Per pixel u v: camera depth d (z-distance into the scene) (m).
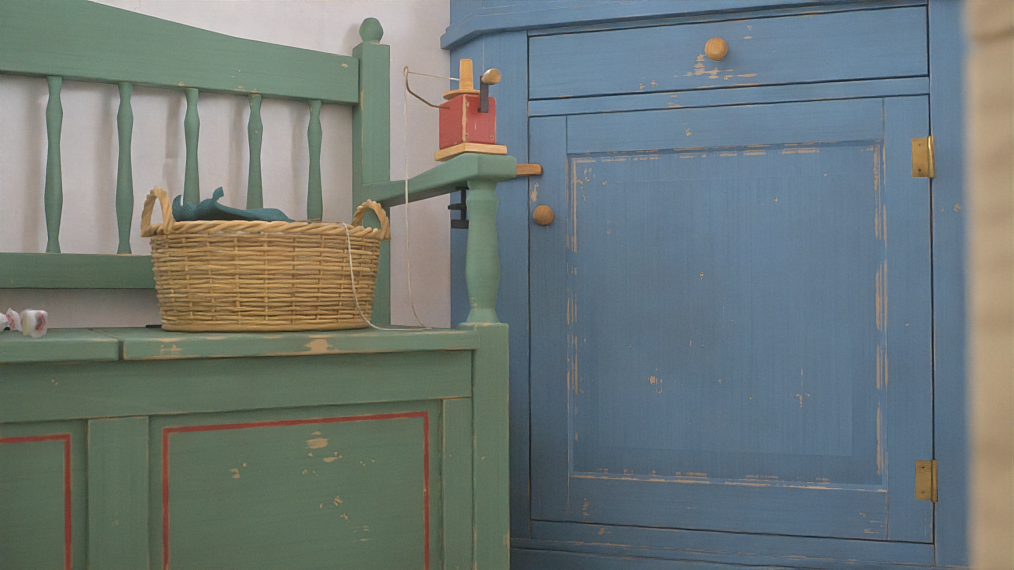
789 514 1.407
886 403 1.373
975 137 0.200
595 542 1.491
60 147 1.375
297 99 1.511
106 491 0.975
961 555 1.339
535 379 1.520
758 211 1.428
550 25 1.510
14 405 0.936
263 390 1.054
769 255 1.422
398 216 1.624
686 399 1.454
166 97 1.447
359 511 1.115
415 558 1.147
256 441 1.060
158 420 1.010
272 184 1.522
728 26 1.442
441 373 1.157
